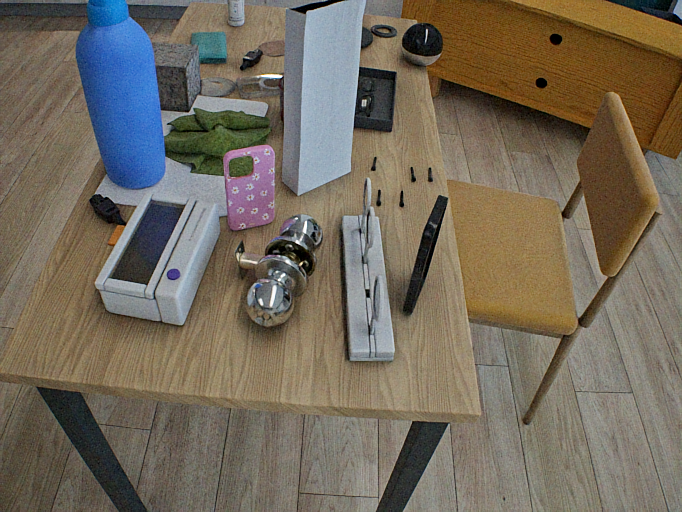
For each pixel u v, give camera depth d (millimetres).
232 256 860
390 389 723
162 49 1085
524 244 1342
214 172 986
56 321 748
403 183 1016
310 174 955
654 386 1639
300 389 713
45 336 729
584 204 2231
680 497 1389
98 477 1011
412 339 781
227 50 1318
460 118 2588
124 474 1077
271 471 1381
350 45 831
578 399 1593
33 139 2237
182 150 997
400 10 2996
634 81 2227
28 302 765
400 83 1269
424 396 720
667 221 2210
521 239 1354
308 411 711
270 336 765
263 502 1324
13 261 1773
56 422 1408
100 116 826
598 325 1794
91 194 931
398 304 822
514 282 1253
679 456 1475
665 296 1910
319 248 843
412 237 921
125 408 1460
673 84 2157
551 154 2458
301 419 1489
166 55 1070
